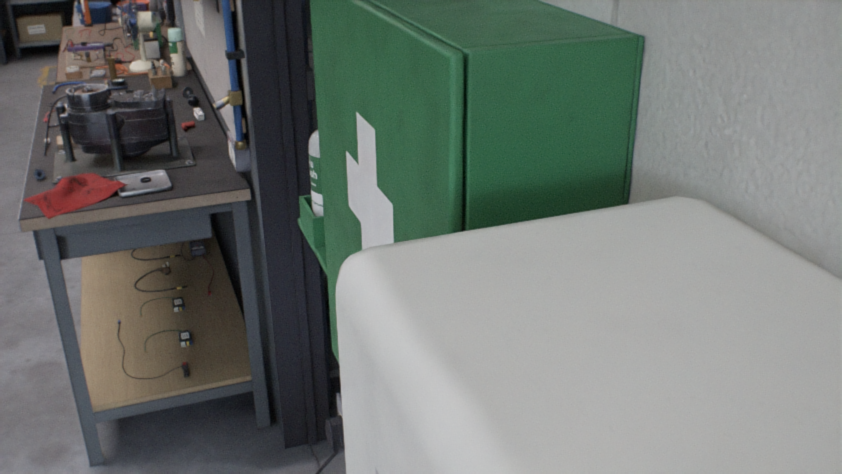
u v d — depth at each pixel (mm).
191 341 2962
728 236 431
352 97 736
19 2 7762
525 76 526
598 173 575
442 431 304
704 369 323
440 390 318
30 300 3717
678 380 317
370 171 715
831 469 271
